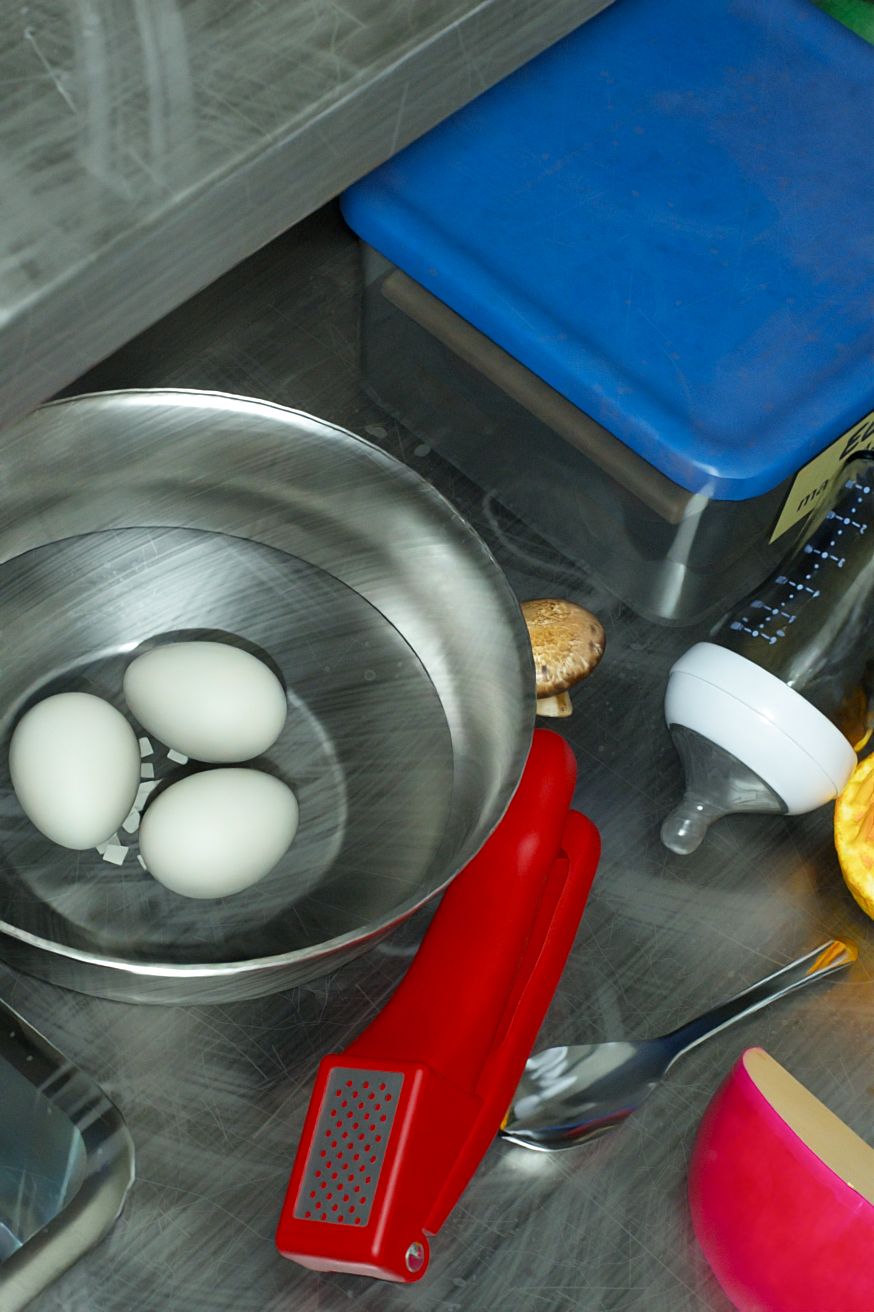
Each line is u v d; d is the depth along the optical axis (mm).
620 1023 1038
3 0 562
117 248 530
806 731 1043
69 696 1037
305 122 554
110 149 542
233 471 1083
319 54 563
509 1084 989
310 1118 964
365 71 563
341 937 948
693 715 1055
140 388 1065
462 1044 969
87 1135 821
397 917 951
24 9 561
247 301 1196
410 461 1174
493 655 1036
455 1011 976
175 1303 958
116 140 544
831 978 1059
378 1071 959
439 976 989
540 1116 1008
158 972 930
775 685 1044
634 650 1133
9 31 558
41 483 1070
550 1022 1035
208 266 557
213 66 558
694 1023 1034
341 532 1083
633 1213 996
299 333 1205
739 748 1046
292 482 1080
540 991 1009
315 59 563
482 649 1043
